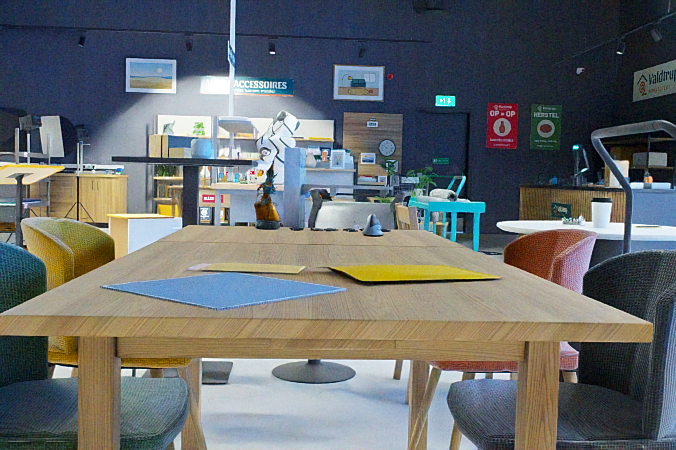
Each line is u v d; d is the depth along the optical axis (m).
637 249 7.449
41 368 1.765
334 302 1.180
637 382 1.720
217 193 5.978
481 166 13.667
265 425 2.911
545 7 13.566
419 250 2.089
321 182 9.948
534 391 1.354
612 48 13.695
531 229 3.188
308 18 13.294
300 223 5.226
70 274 2.067
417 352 1.353
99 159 13.201
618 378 1.781
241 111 13.316
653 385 1.465
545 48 13.612
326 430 2.872
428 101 13.528
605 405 1.671
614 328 1.069
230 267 1.540
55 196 12.595
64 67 13.065
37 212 12.591
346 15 13.336
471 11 13.480
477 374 3.761
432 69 13.498
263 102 13.332
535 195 10.274
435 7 11.521
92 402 1.302
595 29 13.652
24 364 1.737
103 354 1.298
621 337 1.070
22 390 1.666
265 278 1.411
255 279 1.394
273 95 13.325
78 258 2.394
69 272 2.065
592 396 1.734
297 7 13.269
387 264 1.721
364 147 13.480
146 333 1.025
